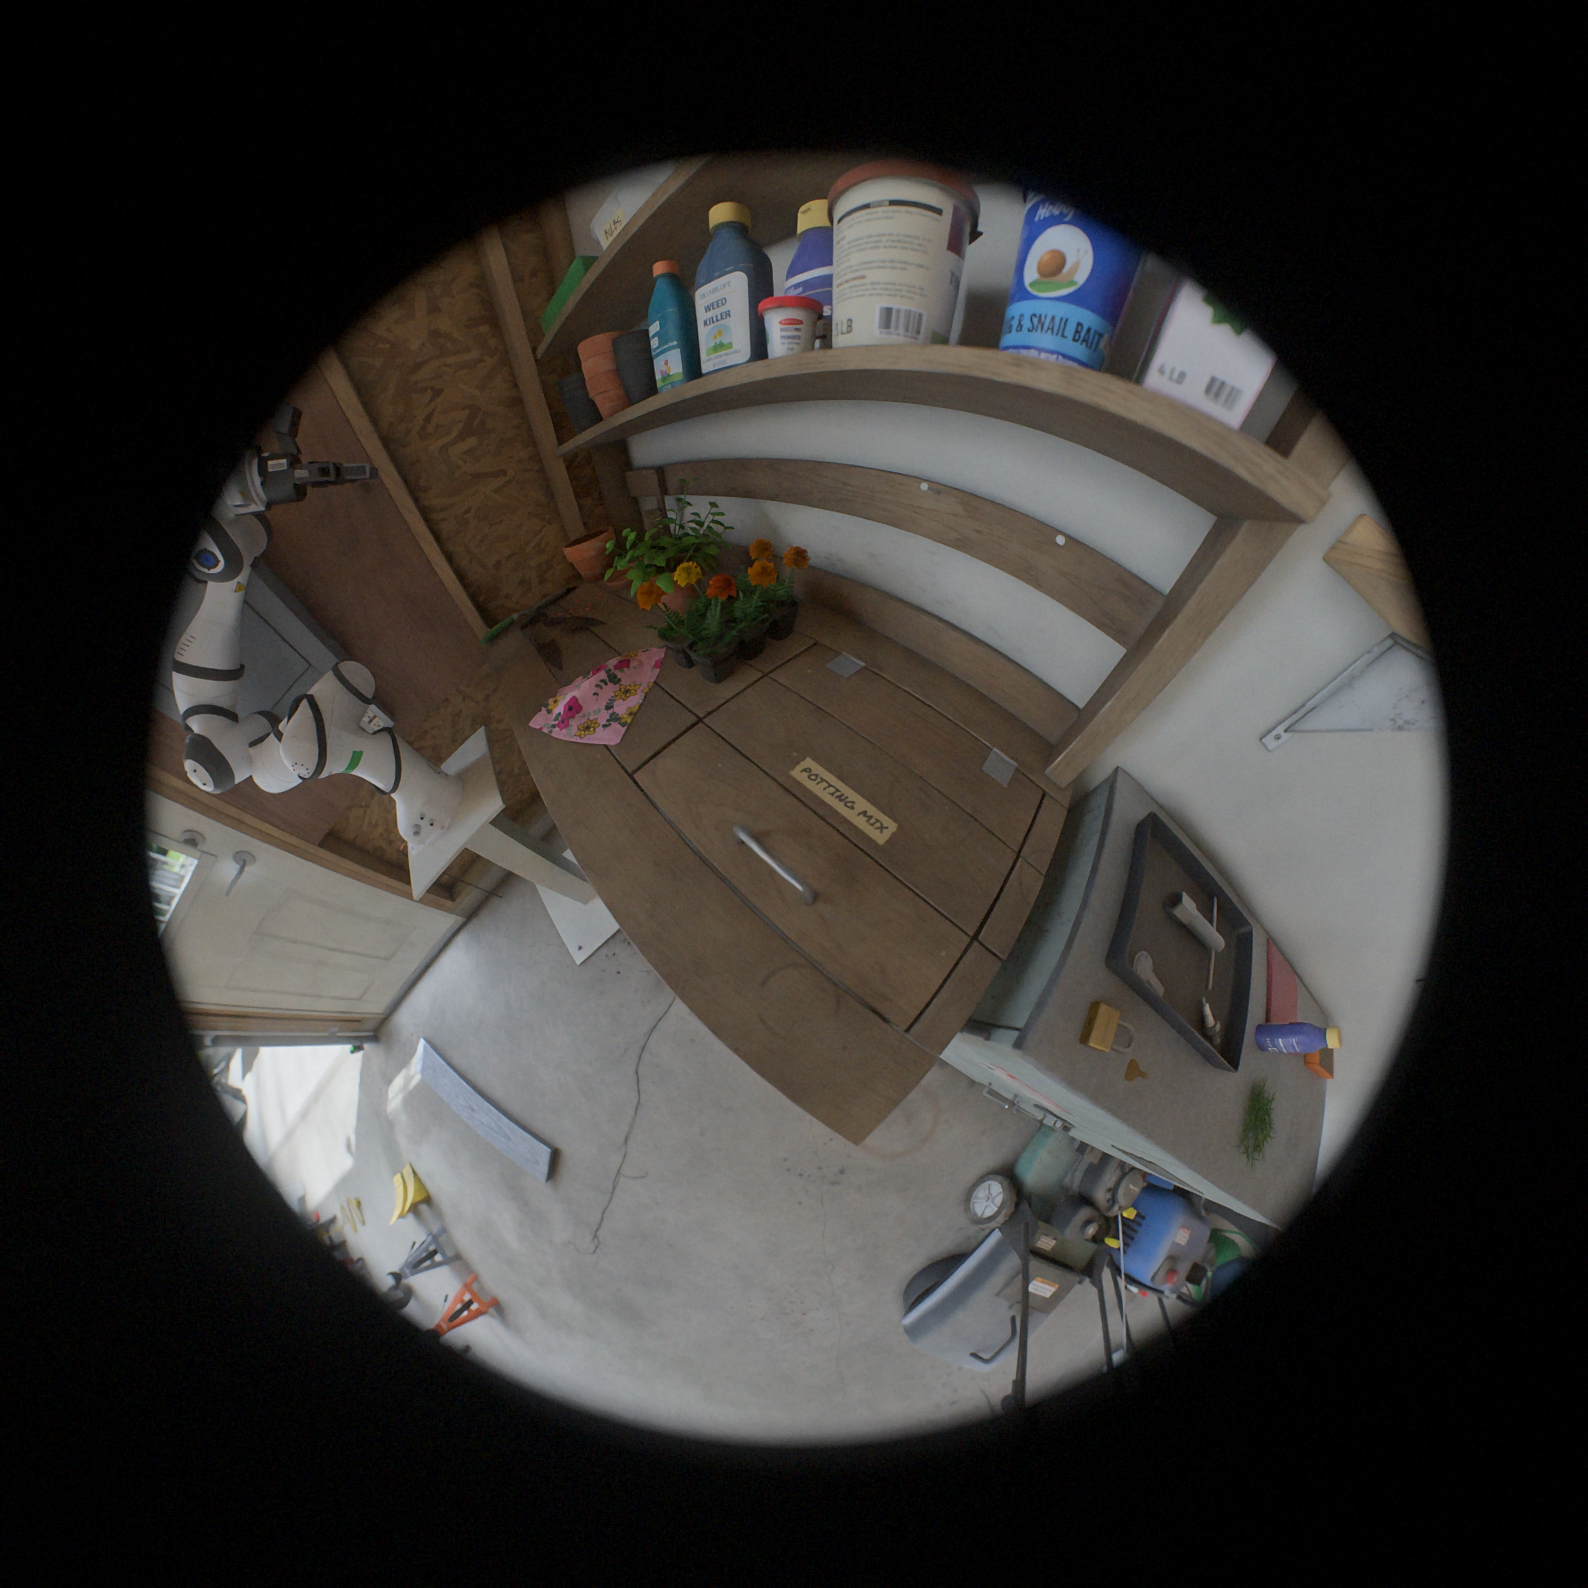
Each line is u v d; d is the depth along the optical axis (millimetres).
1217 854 246
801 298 77
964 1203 524
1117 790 317
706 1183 607
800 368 123
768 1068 223
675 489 514
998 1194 466
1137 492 130
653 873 309
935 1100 773
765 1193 598
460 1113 534
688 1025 921
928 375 98
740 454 393
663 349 159
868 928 288
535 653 520
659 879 307
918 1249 433
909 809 348
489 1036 773
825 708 418
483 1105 586
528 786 1128
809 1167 659
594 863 311
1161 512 125
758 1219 535
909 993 256
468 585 523
